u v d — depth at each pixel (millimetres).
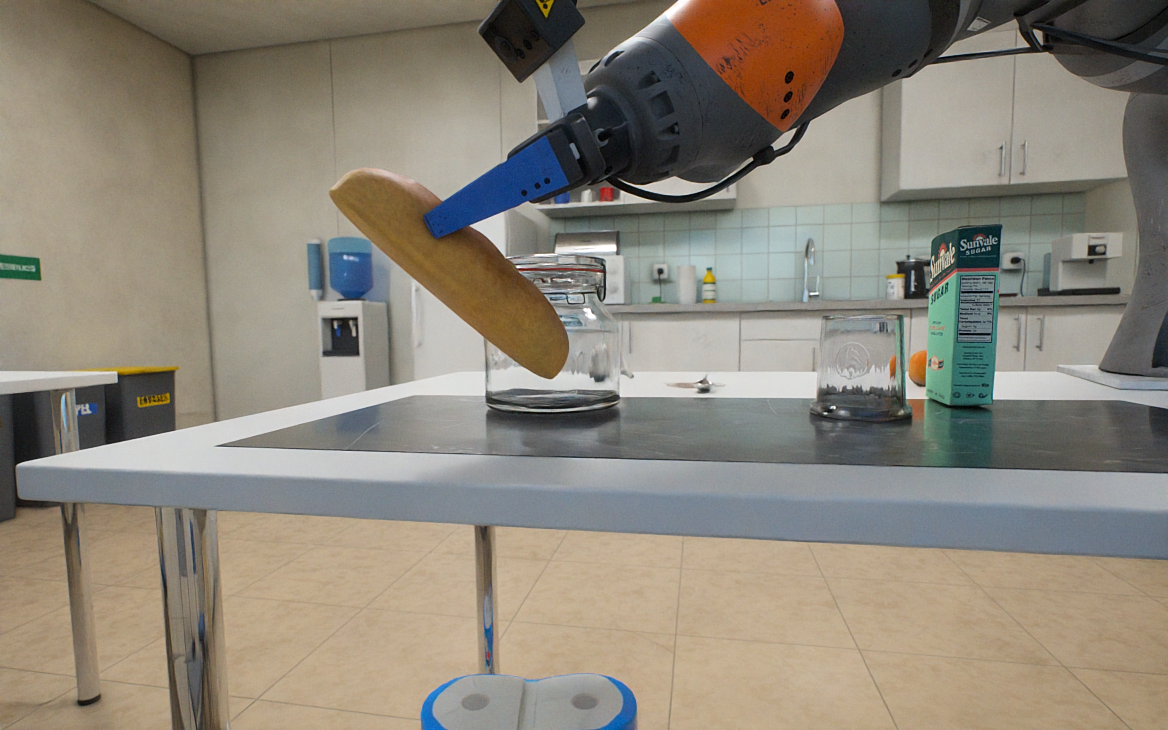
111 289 3632
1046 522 290
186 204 4164
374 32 3930
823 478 345
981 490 315
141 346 3828
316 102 4055
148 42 3875
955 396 601
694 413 595
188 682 464
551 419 572
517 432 506
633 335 3185
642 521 329
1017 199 3281
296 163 4122
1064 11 614
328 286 4152
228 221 4264
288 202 4159
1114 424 495
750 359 3078
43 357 3255
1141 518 282
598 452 422
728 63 426
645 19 3592
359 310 3730
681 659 1494
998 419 529
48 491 409
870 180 3424
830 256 3495
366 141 4007
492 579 1130
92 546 2340
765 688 1369
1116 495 302
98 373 1312
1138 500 293
